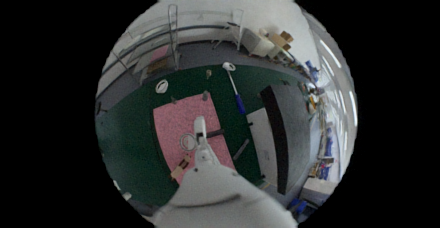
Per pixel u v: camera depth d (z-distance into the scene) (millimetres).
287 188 181
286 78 761
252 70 574
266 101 285
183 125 355
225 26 1140
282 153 239
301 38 978
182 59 1287
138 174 161
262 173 378
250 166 401
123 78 620
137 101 280
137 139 240
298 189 1494
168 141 314
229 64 521
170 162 289
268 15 592
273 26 973
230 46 1782
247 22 1006
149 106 313
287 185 184
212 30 1219
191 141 332
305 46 1321
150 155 256
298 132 253
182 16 470
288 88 291
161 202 146
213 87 445
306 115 323
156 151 278
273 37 1402
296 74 3115
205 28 1088
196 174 67
